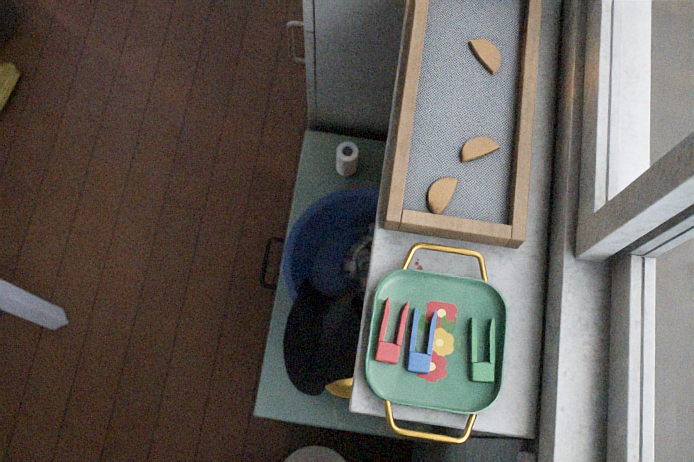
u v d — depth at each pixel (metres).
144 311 1.674
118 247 1.720
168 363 1.638
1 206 1.739
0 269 1.690
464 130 0.780
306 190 1.272
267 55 1.904
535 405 0.706
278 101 1.862
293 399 1.157
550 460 0.650
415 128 0.779
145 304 1.679
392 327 0.721
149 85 1.861
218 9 1.943
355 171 1.288
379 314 0.725
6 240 1.713
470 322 0.721
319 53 1.086
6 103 1.827
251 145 1.819
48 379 1.615
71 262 1.703
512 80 0.803
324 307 1.167
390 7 0.946
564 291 0.692
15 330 1.647
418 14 0.804
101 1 1.934
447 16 0.826
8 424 1.581
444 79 0.799
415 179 0.760
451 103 0.790
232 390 1.626
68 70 1.864
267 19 1.939
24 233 1.721
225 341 1.660
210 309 1.682
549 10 0.854
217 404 1.614
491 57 0.803
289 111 1.855
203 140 1.818
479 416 0.700
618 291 0.672
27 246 1.711
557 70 0.829
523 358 0.720
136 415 1.599
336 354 1.044
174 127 1.826
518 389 0.710
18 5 1.919
